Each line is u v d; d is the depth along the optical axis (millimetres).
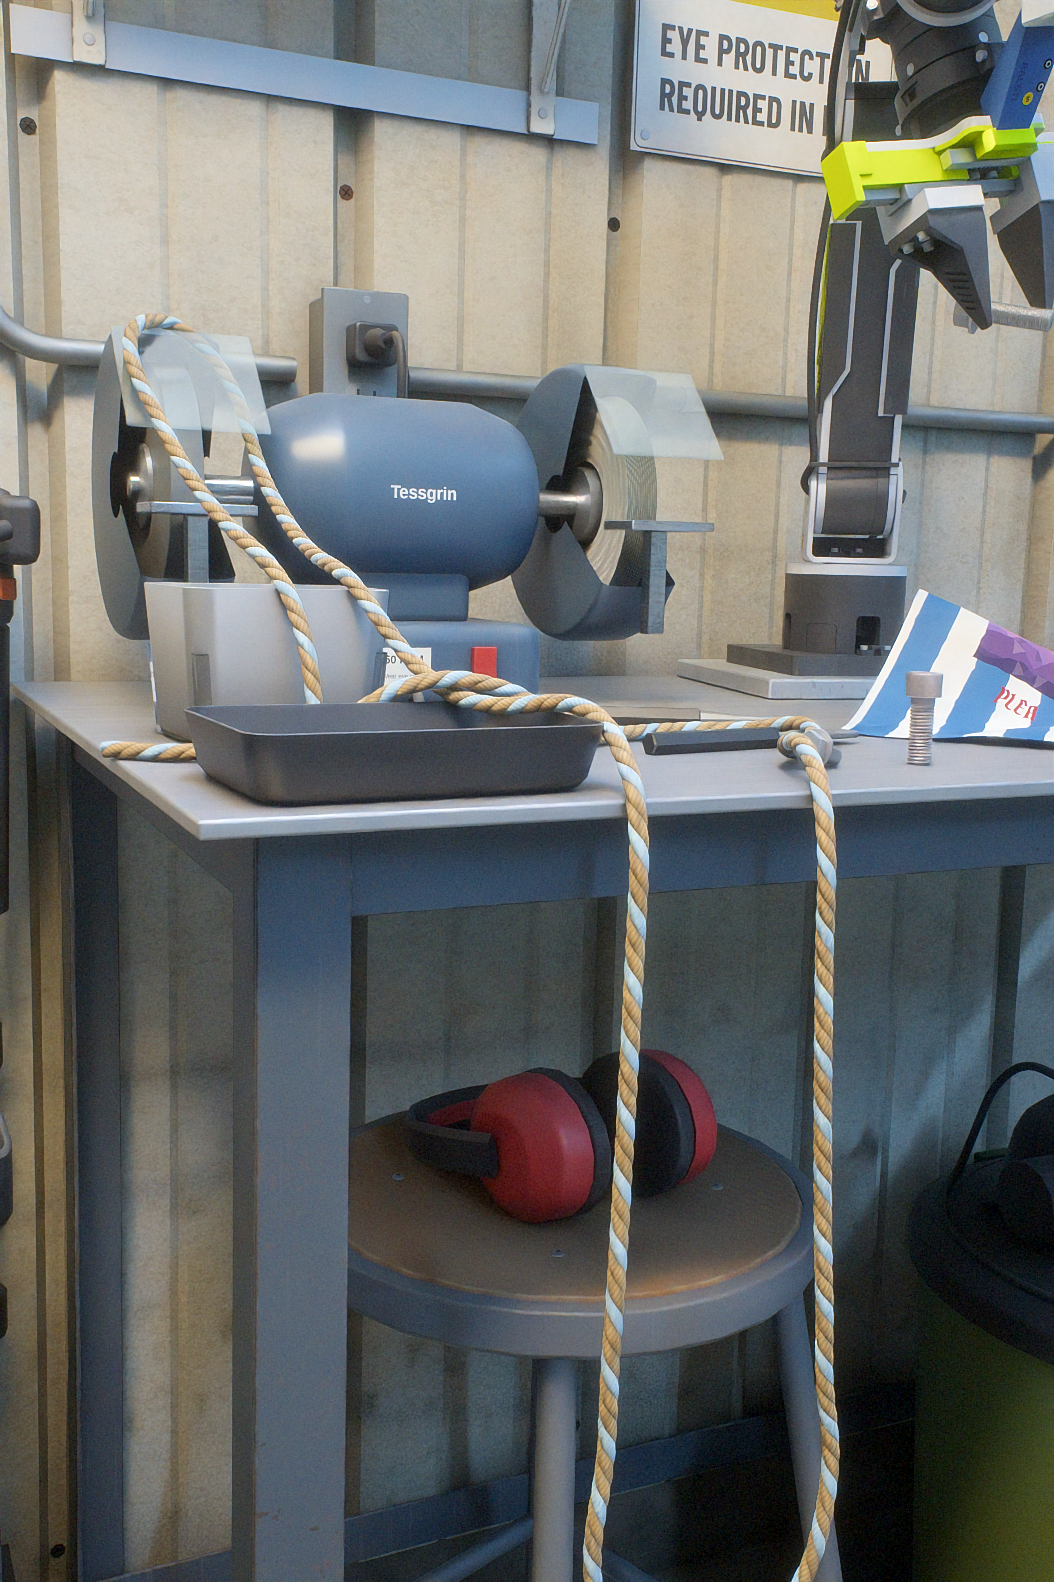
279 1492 659
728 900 1395
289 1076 633
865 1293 1531
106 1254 1176
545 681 1231
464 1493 1334
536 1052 1336
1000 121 828
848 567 1181
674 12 1240
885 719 926
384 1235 892
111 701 987
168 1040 1198
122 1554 1218
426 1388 1340
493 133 1198
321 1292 653
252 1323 648
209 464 1146
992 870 1518
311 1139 641
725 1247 888
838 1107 1483
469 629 983
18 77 1073
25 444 1105
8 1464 1197
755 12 1269
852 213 1115
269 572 764
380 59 1154
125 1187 1202
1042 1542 1119
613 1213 659
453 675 726
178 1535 1268
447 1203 938
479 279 1211
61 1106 1191
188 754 717
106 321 1101
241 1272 662
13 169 1071
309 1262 649
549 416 1081
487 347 1222
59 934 1170
